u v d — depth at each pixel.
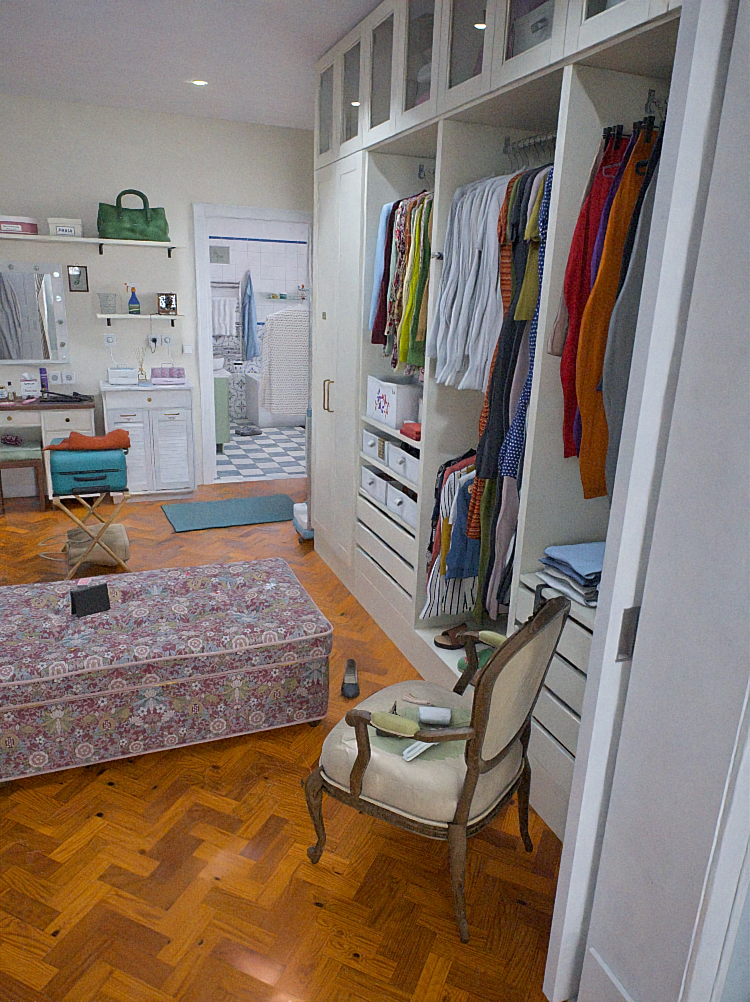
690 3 1.081
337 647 3.303
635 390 1.255
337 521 3.959
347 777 1.889
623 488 1.304
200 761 2.488
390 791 1.824
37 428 5.235
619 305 1.770
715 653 1.191
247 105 4.690
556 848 2.156
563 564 2.143
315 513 4.356
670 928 1.344
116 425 5.087
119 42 3.519
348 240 3.448
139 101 4.687
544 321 2.050
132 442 5.164
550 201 1.980
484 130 2.579
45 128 4.752
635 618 1.397
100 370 5.316
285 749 2.568
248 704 2.524
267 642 2.477
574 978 1.674
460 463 2.830
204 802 2.294
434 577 2.893
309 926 1.865
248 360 8.570
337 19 3.109
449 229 2.585
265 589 2.806
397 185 3.269
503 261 2.336
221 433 6.868
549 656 1.877
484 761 1.772
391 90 2.846
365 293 3.362
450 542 2.838
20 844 2.099
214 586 2.880
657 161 1.734
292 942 1.818
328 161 3.613
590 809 1.515
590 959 1.567
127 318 5.279
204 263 5.350
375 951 1.802
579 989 1.639
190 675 2.402
